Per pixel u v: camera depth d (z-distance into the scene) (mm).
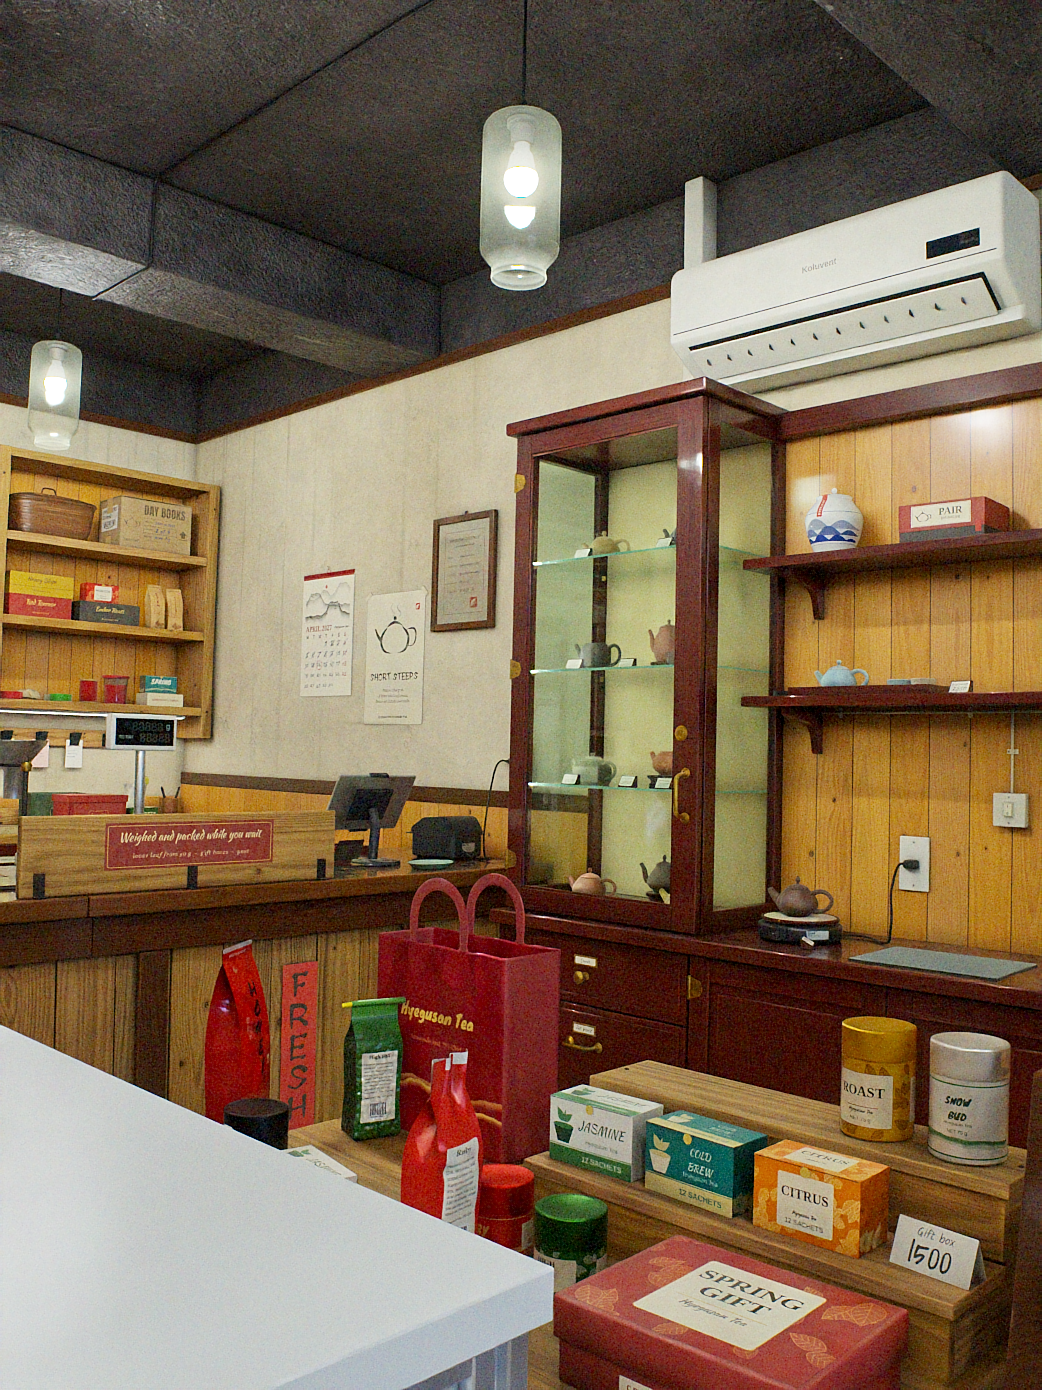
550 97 2765
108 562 4707
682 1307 918
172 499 4913
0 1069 1080
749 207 3092
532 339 3631
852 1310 914
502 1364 687
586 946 2837
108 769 4706
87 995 2478
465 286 3859
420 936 1673
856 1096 1126
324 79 2704
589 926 2808
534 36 2520
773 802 2889
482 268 3791
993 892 2529
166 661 4883
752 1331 879
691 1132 1146
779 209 3026
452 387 3883
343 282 3651
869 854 2737
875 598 2760
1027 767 2492
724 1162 1111
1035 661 2492
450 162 3094
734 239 3121
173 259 3236
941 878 2613
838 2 1978
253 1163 861
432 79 2698
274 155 3070
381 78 2697
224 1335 602
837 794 2803
